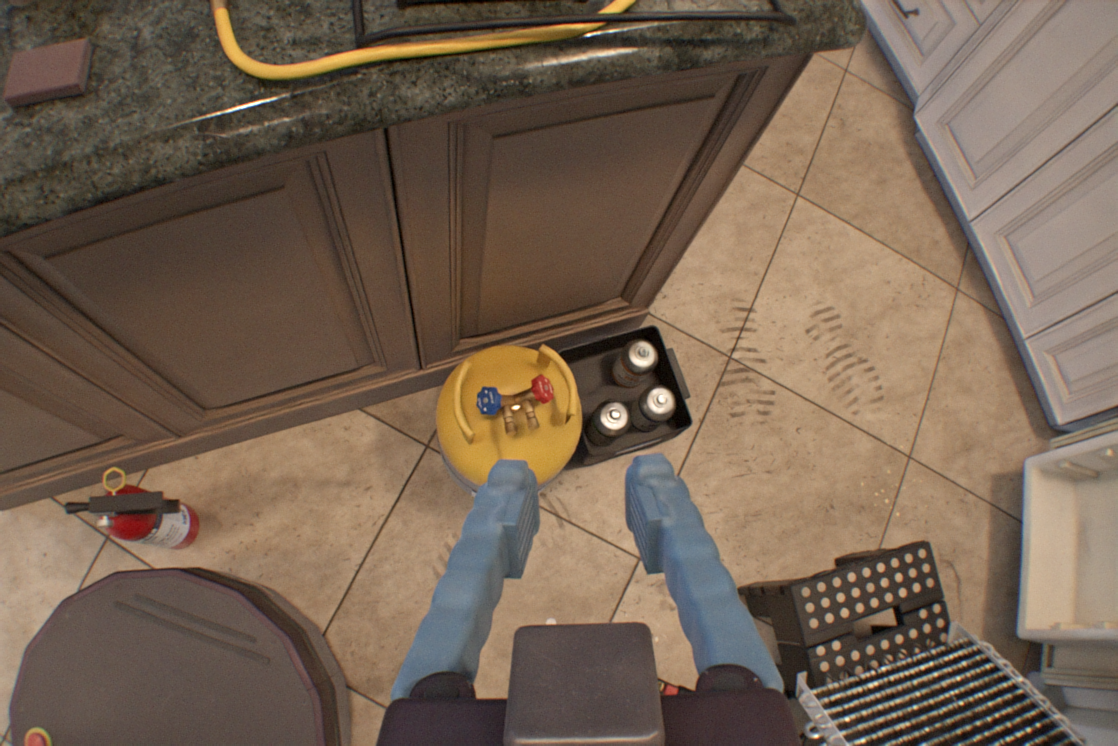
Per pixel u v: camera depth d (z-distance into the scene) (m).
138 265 0.669
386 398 1.361
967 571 1.418
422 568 1.303
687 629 0.226
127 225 0.611
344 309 0.959
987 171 1.447
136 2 0.524
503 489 0.281
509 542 0.263
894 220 1.638
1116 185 1.133
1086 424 1.377
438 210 0.779
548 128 0.693
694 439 1.431
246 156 0.523
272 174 0.629
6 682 1.141
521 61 0.553
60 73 0.483
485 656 1.272
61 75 0.482
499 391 1.065
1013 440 1.517
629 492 0.287
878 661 1.093
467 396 1.082
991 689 0.950
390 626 1.268
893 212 1.644
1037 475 1.316
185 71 0.509
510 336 1.270
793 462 1.440
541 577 1.323
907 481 1.458
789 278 1.556
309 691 0.986
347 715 1.168
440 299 1.020
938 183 1.690
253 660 0.987
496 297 1.079
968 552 1.430
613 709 0.137
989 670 0.995
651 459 0.281
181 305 0.778
